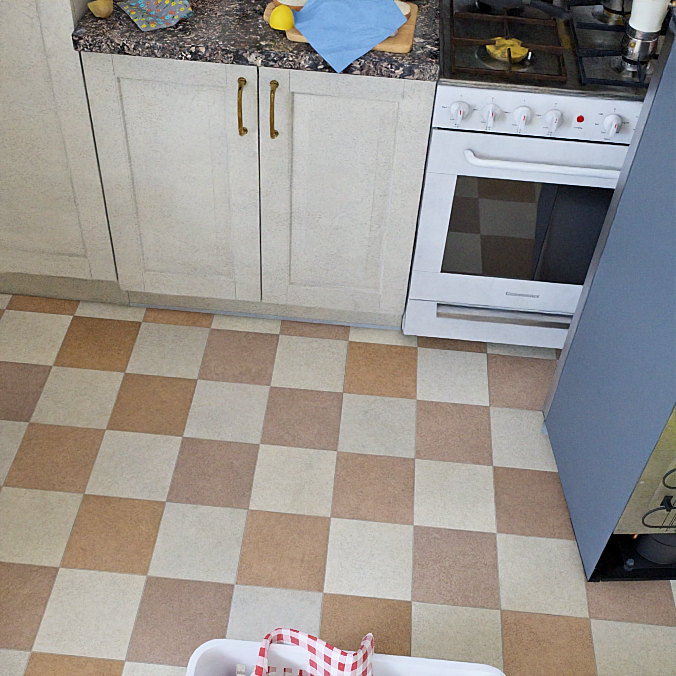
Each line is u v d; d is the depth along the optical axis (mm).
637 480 1734
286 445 2297
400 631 1954
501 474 2267
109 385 2408
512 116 1999
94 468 2216
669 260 1590
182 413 2353
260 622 1953
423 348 2567
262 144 2124
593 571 2022
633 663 1930
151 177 2219
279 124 2082
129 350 2503
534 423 2391
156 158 2177
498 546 2118
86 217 2323
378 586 2028
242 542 2092
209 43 1920
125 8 1998
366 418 2374
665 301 1607
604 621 1996
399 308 2466
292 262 2388
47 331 2538
